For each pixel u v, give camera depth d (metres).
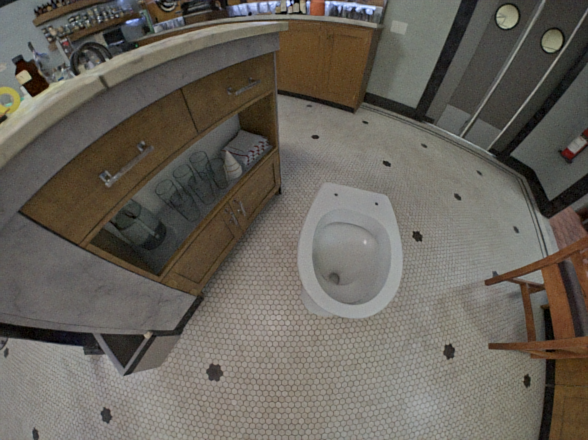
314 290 0.480
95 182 0.263
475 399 0.530
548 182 1.154
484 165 1.561
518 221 1.140
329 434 0.534
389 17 1.286
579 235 1.025
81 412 0.445
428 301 0.848
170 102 0.337
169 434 0.490
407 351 0.717
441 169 1.462
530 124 1.156
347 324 0.809
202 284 0.787
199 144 0.718
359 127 1.778
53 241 0.214
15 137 0.110
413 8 1.115
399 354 0.713
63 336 0.480
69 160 0.201
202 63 0.342
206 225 0.661
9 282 0.144
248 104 0.571
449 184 1.355
